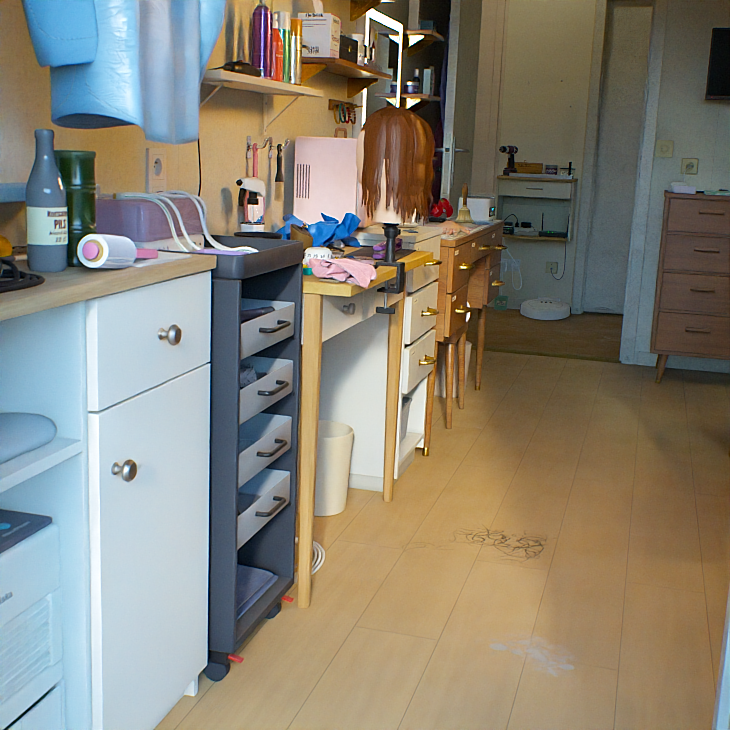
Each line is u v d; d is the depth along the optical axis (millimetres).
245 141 2780
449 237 3444
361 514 2993
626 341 5319
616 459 3643
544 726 1925
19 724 1461
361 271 2290
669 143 5084
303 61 3011
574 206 6733
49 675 1526
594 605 2452
